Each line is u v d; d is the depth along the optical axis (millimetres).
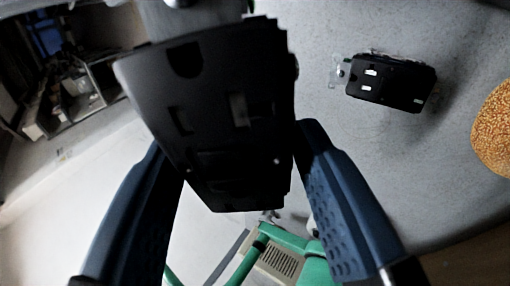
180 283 242
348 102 158
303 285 175
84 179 1073
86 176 1100
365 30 110
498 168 64
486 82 68
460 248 134
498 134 59
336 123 181
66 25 5497
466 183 111
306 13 129
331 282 160
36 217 718
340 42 129
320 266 184
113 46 2766
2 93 1346
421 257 199
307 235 407
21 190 719
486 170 91
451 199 129
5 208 568
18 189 716
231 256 644
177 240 844
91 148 1198
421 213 166
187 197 1078
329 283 160
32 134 1195
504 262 67
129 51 1965
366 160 182
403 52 101
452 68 82
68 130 1588
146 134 1583
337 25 121
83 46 5506
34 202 785
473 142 83
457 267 123
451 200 130
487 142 68
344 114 168
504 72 55
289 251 518
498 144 59
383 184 184
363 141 172
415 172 148
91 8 2471
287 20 143
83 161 1154
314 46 145
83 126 1664
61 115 1476
